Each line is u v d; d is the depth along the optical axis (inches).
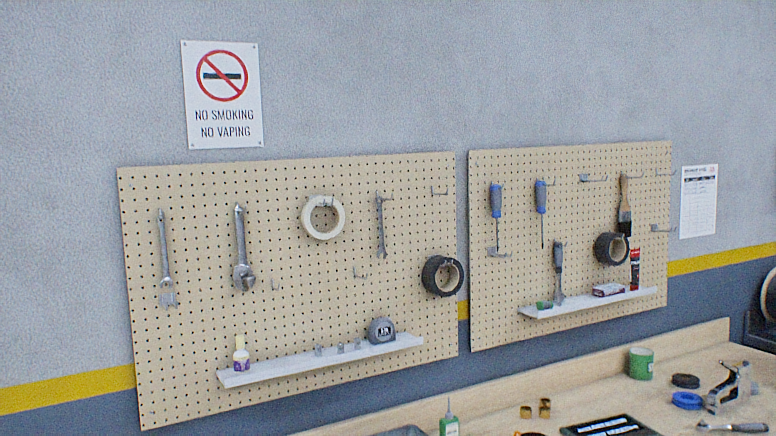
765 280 98.89
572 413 74.22
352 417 66.68
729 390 75.55
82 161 51.42
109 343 54.00
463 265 71.64
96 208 52.33
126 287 54.17
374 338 63.44
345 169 62.04
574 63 76.46
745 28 92.02
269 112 58.61
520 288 75.01
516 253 74.10
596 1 77.09
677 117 86.85
